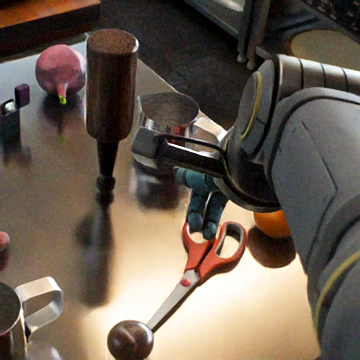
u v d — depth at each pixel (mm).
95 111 874
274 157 408
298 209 347
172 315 839
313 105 390
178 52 2819
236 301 862
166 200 978
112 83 846
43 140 1045
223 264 893
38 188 972
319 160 340
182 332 823
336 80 438
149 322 821
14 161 1007
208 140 1079
